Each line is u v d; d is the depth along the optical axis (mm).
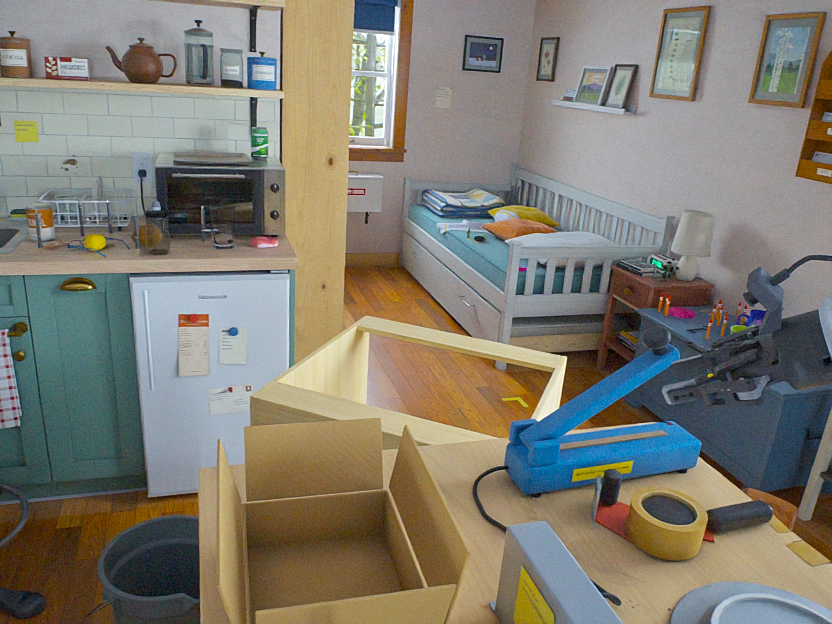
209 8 2402
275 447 854
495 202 4866
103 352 2152
